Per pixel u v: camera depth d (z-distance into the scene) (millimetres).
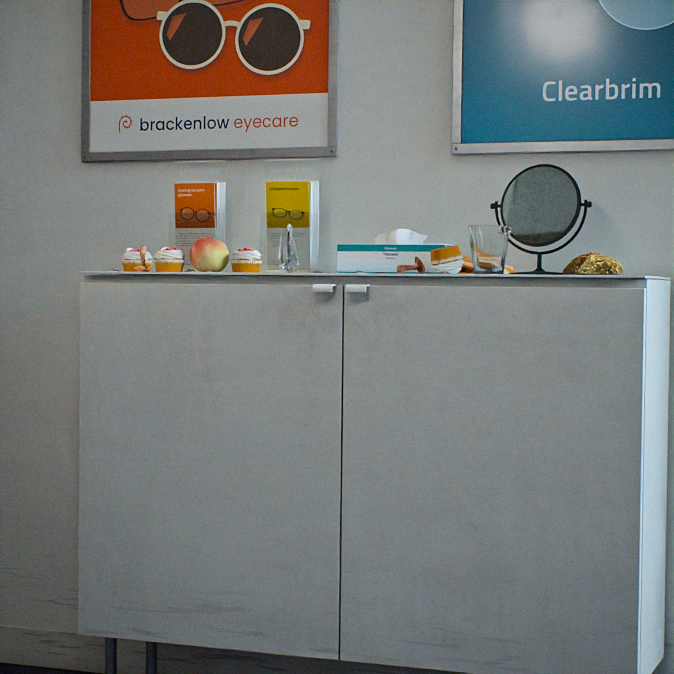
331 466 3162
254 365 3216
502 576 3044
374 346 3124
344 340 3146
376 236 3447
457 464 3070
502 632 3046
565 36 3280
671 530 3238
